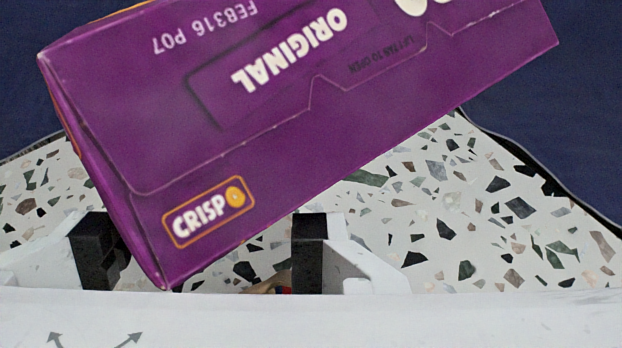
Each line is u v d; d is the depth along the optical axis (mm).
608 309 66
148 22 96
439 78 126
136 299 71
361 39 116
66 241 105
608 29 406
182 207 97
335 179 111
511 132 582
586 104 464
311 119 110
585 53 441
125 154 92
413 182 546
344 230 109
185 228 97
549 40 147
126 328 64
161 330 64
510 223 504
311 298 72
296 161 108
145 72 95
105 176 92
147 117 95
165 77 97
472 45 133
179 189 97
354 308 69
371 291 84
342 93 114
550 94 505
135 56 94
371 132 116
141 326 64
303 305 70
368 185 544
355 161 113
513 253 478
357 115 115
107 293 73
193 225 97
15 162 577
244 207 102
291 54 108
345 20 115
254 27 105
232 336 63
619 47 403
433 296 72
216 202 100
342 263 98
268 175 105
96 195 538
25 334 62
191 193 98
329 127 112
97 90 91
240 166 102
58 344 60
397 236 495
